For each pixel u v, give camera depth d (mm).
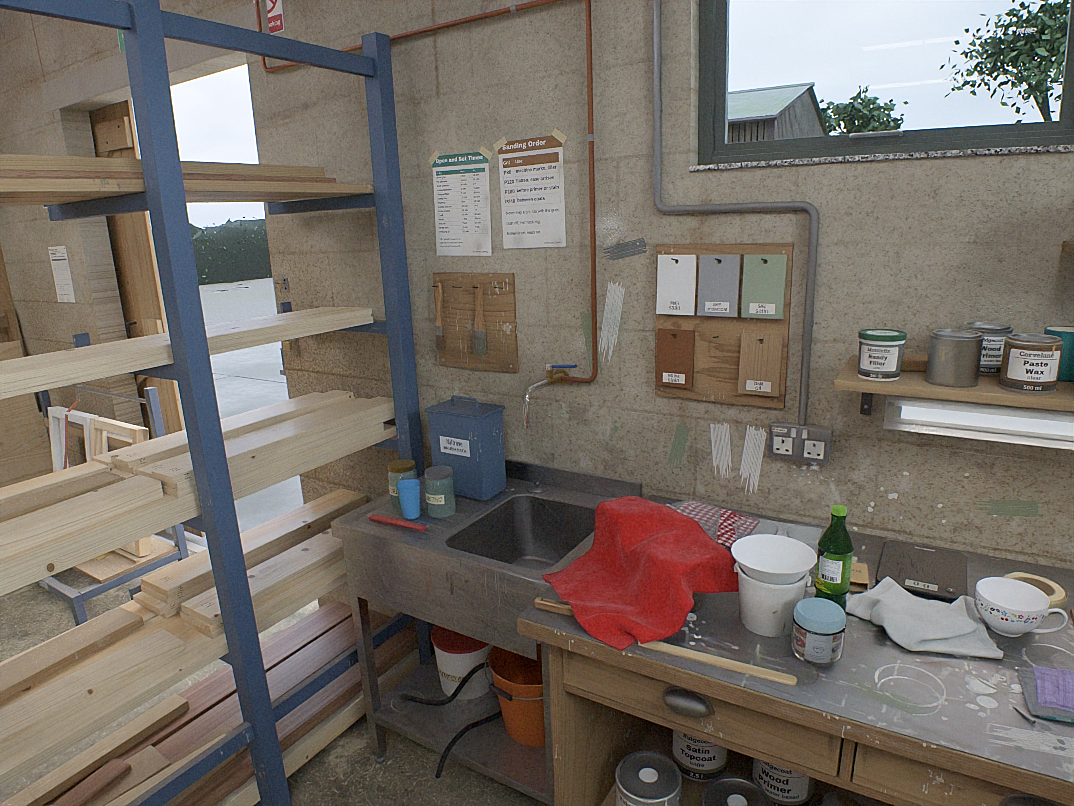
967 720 991
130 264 3415
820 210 1493
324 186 1884
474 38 1844
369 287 2284
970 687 1060
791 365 1612
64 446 3466
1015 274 1326
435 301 2129
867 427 1553
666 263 1690
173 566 2012
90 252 3303
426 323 2188
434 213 2063
